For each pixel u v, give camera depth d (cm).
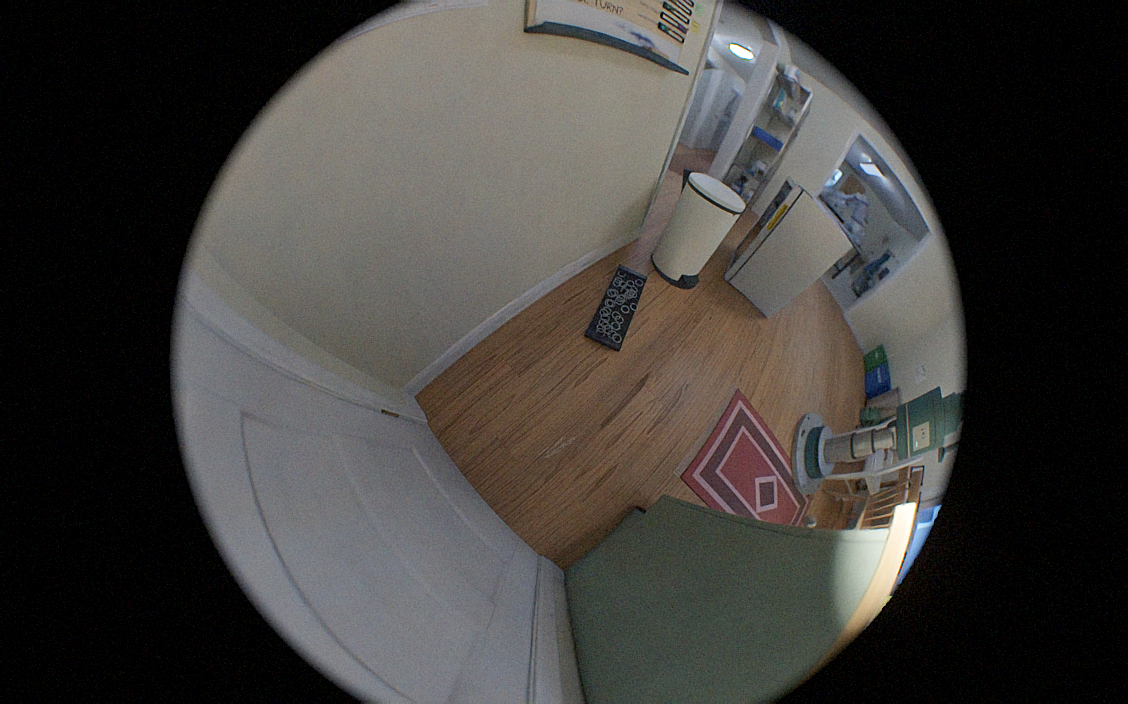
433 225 44.5
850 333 146.4
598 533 74.8
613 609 33.8
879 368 98.5
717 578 24.3
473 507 64.5
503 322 102.9
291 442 16.9
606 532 75.1
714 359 106.5
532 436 87.3
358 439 36.4
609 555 59.9
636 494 81.5
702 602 21.2
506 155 41.5
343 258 30.8
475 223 53.7
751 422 95.0
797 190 52.6
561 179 60.2
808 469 78.9
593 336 99.4
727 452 88.9
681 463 86.9
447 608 20.2
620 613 31.1
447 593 23.4
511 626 24.8
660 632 19.8
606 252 121.8
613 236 115.1
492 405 90.2
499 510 75.4
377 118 13.9
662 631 19.8
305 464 17.8
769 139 80.1
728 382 102.5
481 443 84.4
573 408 92.6
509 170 46.2
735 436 91.9
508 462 82.8
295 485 13.3
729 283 129.8
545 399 93.0
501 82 21.9
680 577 31.6
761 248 93.9
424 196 36.5
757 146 123.3
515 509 76.2
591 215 87.2
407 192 32.5
